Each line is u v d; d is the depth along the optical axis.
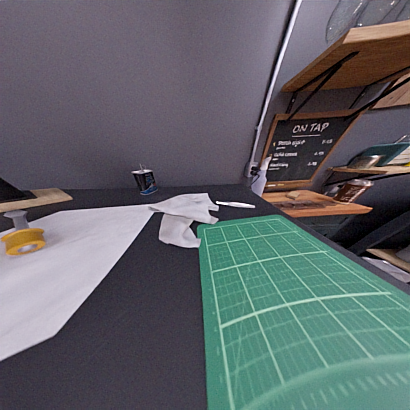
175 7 0.389
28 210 0.335
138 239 0.227
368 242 1.149
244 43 0.443
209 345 0.115
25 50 0.393
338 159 0.810
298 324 0.132
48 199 0.367
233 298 0.142
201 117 0.509
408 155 0.724
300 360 0.116
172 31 0.401
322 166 0.815
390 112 0.711
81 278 0.170
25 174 0.520
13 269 0.194
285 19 0.449
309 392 0.107
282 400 0.103
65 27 0.381
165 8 0.387
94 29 0.385
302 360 0.116
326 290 0.162
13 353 0.130
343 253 0.220
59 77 0.413
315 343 0.124
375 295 0.168
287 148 0.676
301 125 0.624
